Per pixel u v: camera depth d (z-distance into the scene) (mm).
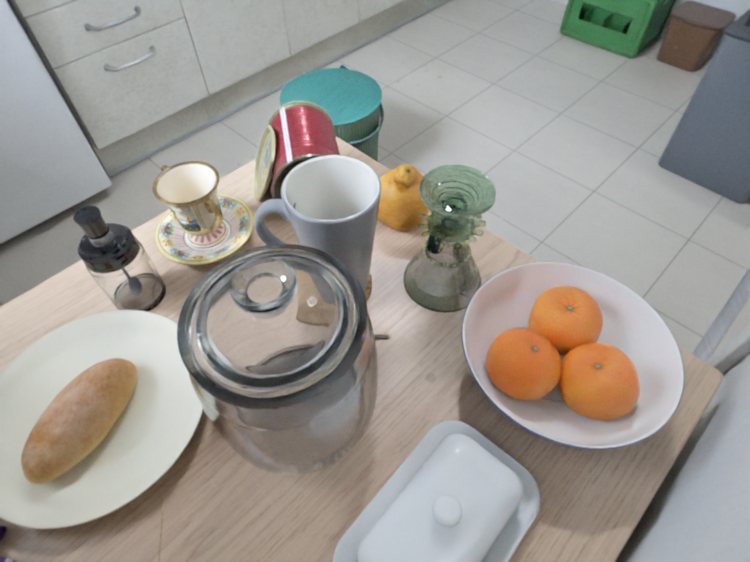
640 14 2083
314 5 1942
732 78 1434
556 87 2086
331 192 461
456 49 2302
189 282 530
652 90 2056
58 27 1366
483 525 331
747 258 1488
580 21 2270
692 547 294
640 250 1516
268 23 1838
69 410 393
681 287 1426
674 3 2197
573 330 413
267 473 404
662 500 411
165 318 477
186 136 1927
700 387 443
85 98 1521
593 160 1786
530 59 2231
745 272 1455
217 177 507
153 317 480
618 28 2258
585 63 2200
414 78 2154
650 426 371
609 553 364
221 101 1956
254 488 397
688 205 1633
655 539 361
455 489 345
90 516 369
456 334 483
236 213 574
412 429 425
